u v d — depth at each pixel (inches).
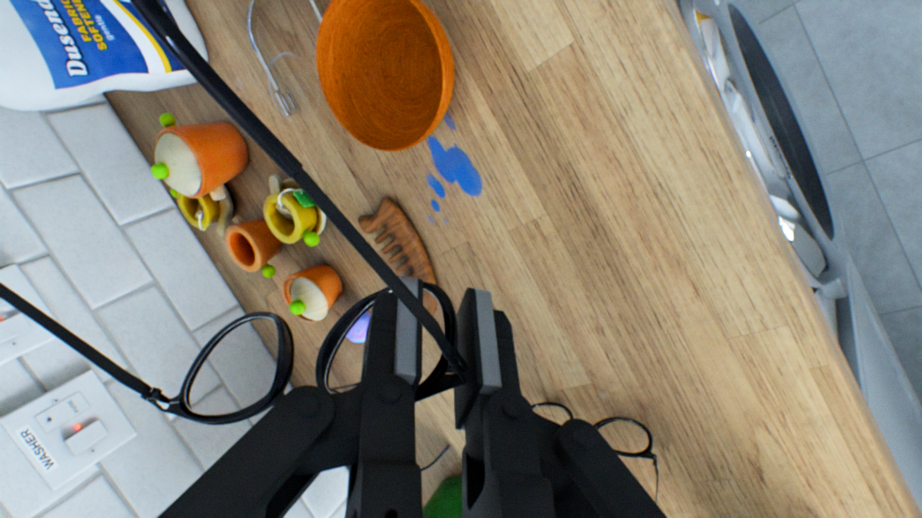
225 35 21.30
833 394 15.17
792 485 16.97
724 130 13.87
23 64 16.94
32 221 23.29
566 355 19.35
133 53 19.70
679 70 13.77
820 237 24.07
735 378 16.45
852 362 27.41
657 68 14.01
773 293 14.86
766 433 16.69
